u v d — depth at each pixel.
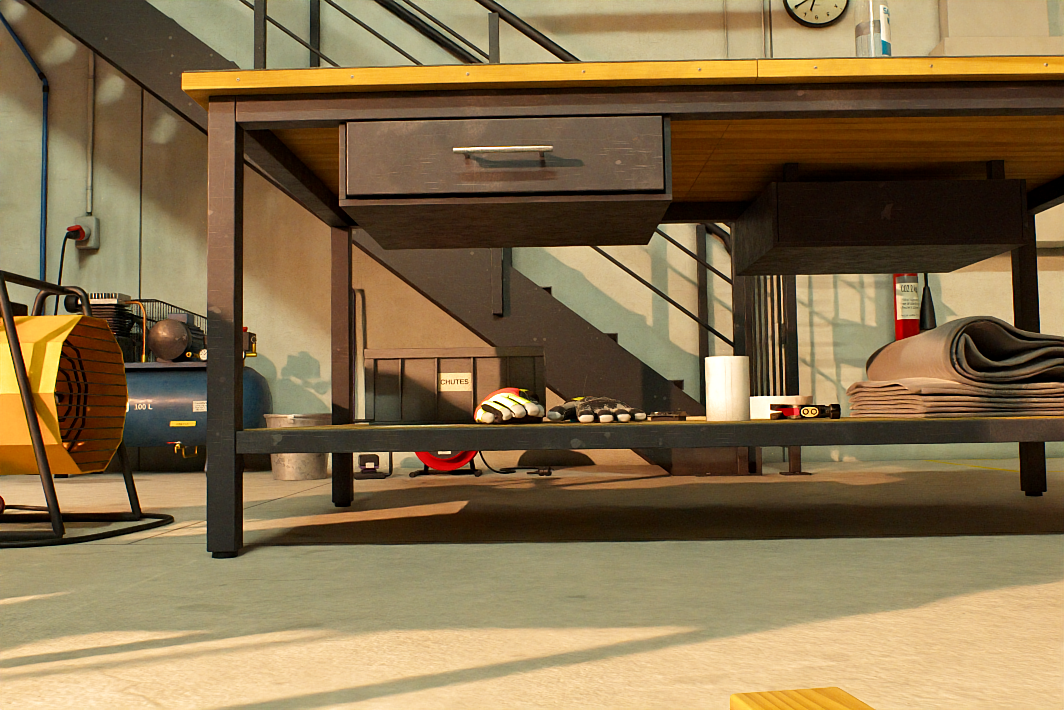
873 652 0.982
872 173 2.421
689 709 0.805
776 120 1.970
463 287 3.859
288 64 4.847
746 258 2.591
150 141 4.838
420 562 1.647
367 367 2.217
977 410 1.878
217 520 1.720
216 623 1.172
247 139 1.868
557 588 1.381
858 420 1.761
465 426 1.772
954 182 2.278
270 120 1.758
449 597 1.324
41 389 2.027
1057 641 1.010
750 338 4.626
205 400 4.257
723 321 4.741
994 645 0.999
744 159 2.272
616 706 0.817
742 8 4.824
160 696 0.862
